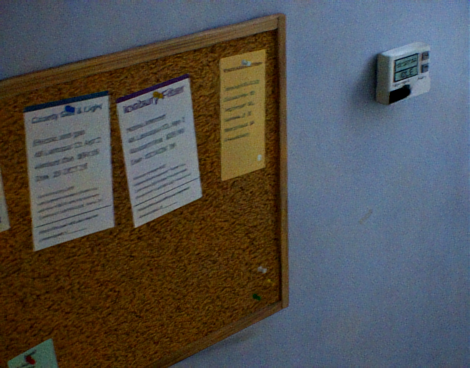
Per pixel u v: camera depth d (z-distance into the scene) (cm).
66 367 146.9
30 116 130.3
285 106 163.5
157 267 154.2
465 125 207.1
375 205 192.6
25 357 140.9
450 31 194.0
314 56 168.2
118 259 148.1
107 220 144.3
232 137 157.8
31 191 133.7
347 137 180.6
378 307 203.2
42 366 143.5
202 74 149.6
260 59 157.1
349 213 187.4
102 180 141.7
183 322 161.8
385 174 192.1
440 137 201.8
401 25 182.6
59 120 133.7
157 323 157.7
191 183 154.2
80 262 143.2
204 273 162.1
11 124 128.7
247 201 164.5
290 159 171.3
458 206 214.1
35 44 129.5
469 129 208.6
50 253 138.9
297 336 186.7
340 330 196.0
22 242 135.1
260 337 179.1
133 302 152.7
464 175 212.3
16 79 126.8
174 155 150.1
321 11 166.3
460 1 193.6
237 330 170.8
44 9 129.0
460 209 215.0
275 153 166.1
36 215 135.4
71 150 136.5
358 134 182.6
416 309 213.8
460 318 228.3
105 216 143.9
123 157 143.4
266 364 182.5
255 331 177.6
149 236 151.2
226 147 157.4
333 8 168.2
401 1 180.6
